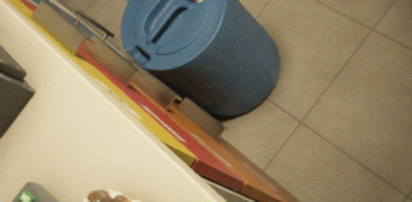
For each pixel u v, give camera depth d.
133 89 0.943
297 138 1.399
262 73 1.401
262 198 0.889
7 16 0.752
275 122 1.446
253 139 1.460
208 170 0.730
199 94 1.362
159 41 1.306
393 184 1.242
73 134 0.610
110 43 1.862
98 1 1.970
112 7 1.921
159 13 1.334
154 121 0.737
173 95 0.997
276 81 1.488
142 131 0.567
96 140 0.590
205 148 0.868
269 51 1.423
